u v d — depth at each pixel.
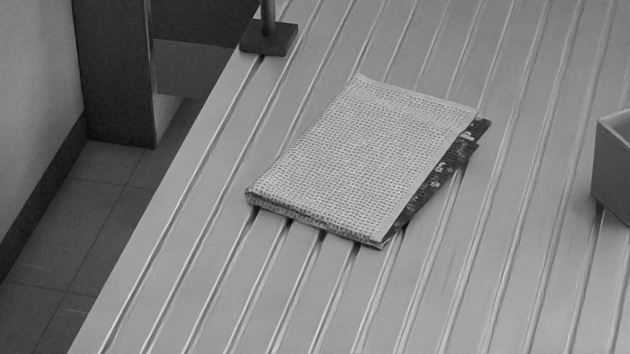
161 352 1.713
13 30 2.842
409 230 1.857
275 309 1.761
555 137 1.984
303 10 2.209
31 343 2.821
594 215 1.872
